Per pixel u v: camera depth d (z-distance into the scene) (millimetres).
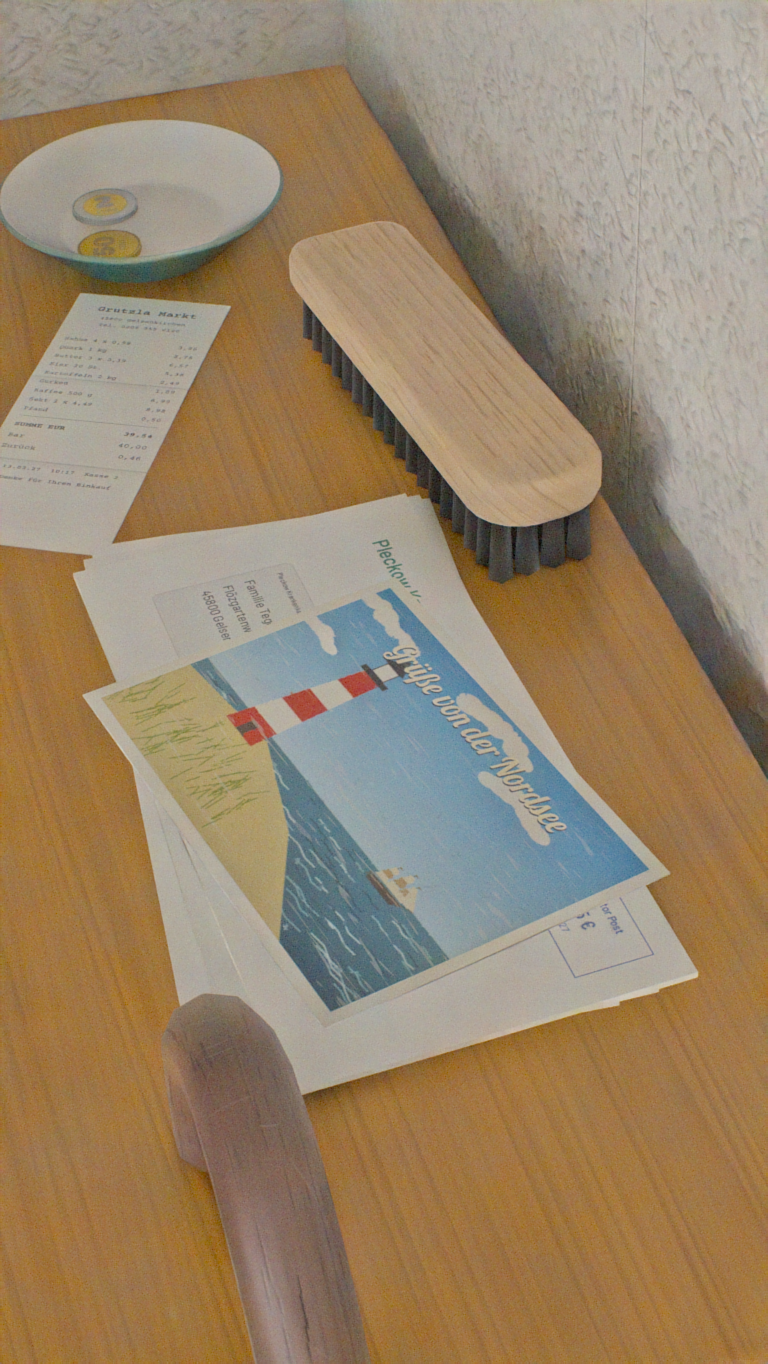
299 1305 446
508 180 862
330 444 789
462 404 738
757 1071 584
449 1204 557
